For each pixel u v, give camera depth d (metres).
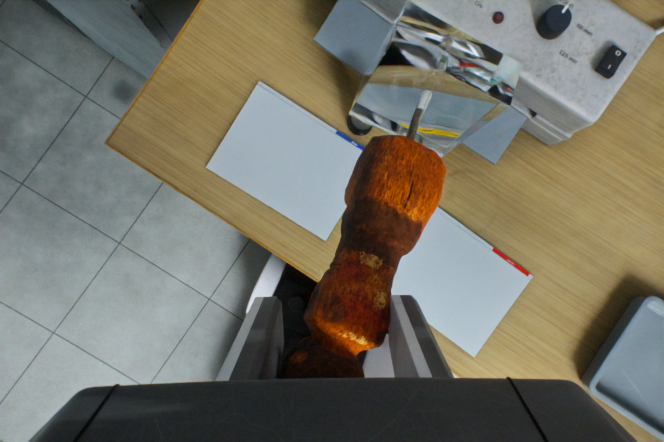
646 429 0.457
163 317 1.204
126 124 0.459
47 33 1.201
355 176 0.163
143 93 0.460
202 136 0.462
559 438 0.066
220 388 0.076
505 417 0.069
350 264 0.143
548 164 0.478
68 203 1.198
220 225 1.214
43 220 1.194
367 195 0.149
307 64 0.468
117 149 0.459
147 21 0.574
